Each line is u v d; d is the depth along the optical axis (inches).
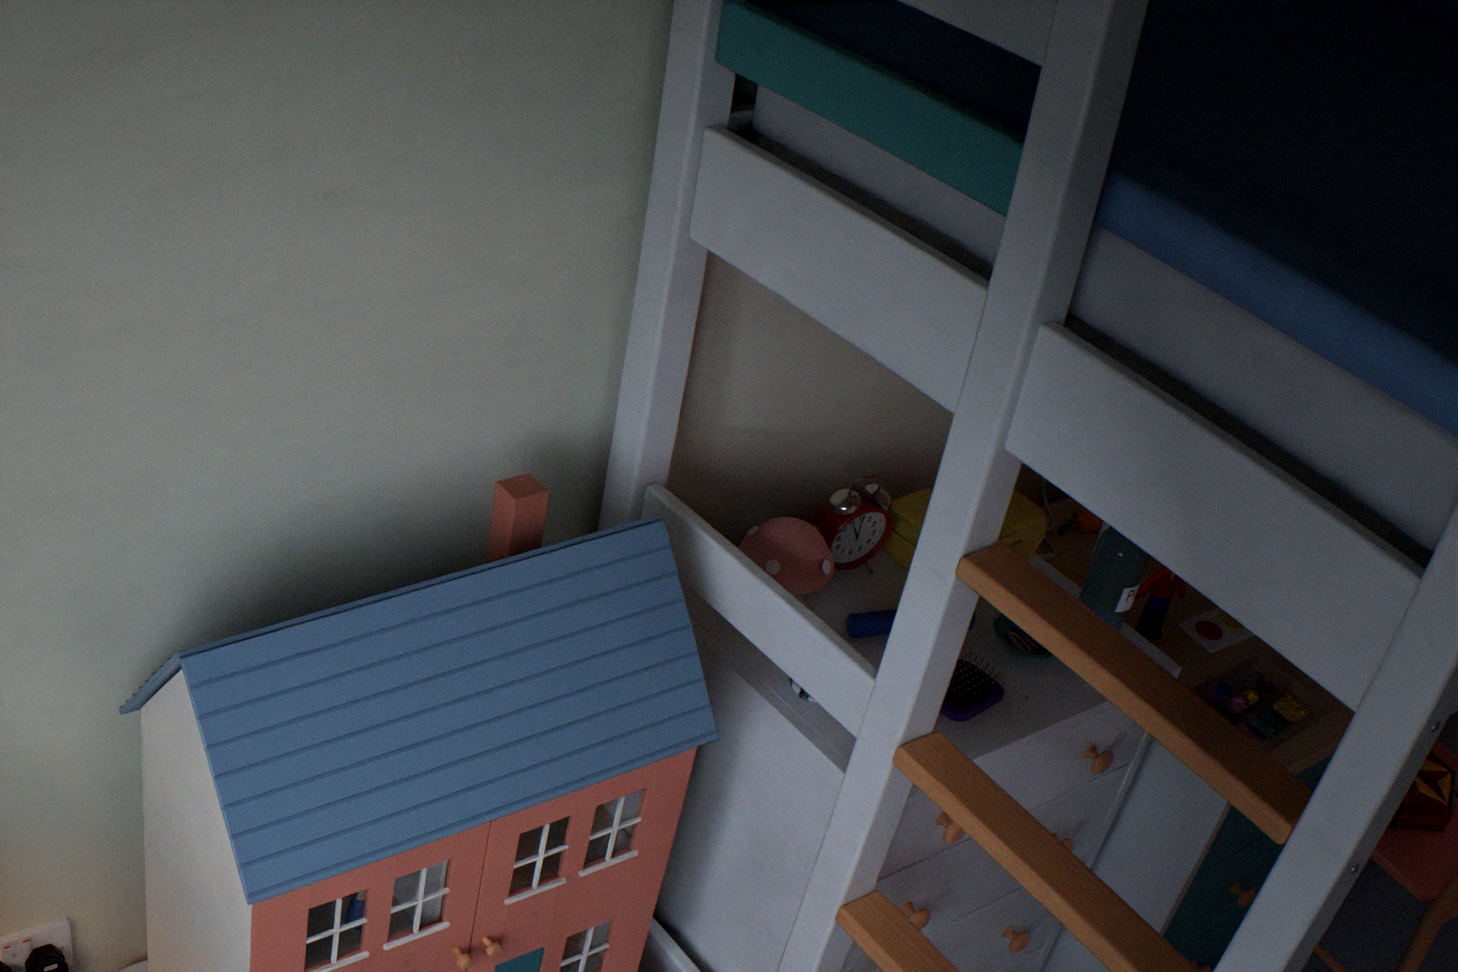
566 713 68.73
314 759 65.30
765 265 64.33
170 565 71.74
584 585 69.15
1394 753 42.50
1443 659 40.23
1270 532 45.65
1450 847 87.08
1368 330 42.96
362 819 65.85
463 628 67.38
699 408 79.35
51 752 75.42
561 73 64.51
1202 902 84.44
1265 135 55.90
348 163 63.23
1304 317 44.97
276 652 64.94
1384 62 65.22
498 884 71.58
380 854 66.05
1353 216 50.22
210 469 69.52
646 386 73.12
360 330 68.32
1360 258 46.85
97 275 61.85
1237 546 46.98
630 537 69.90
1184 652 83.60
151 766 73.17
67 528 68.35
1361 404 43.71
